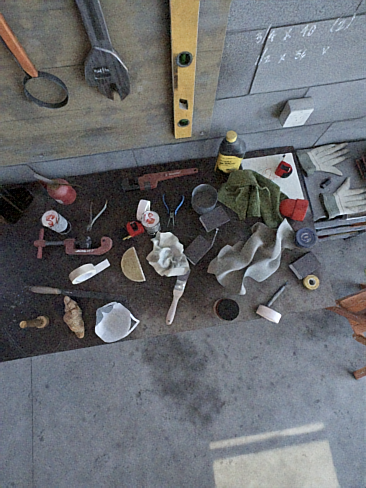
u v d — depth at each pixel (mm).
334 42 678
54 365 1762
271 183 1029
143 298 995
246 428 1694
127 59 609
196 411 1712
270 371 1765
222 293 1001
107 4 499
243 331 1817
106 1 494
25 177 1057
